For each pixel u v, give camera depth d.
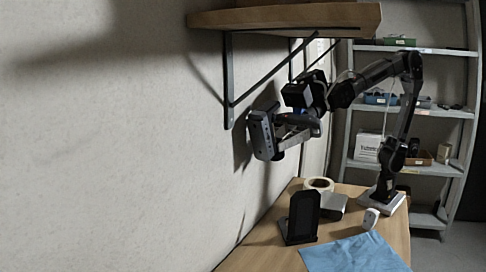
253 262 0.538
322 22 0.298
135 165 0.357
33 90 0.260
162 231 0.405
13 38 0.242
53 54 0.272
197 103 0.442
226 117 0.511
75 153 0.296
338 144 1.825
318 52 1.170
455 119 1.060
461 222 0.933
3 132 0.241
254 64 0.592
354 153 1.533
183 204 0.436
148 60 0.363
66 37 0.281
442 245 0.880
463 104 0.997
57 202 0.282
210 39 0.461
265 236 0.625
